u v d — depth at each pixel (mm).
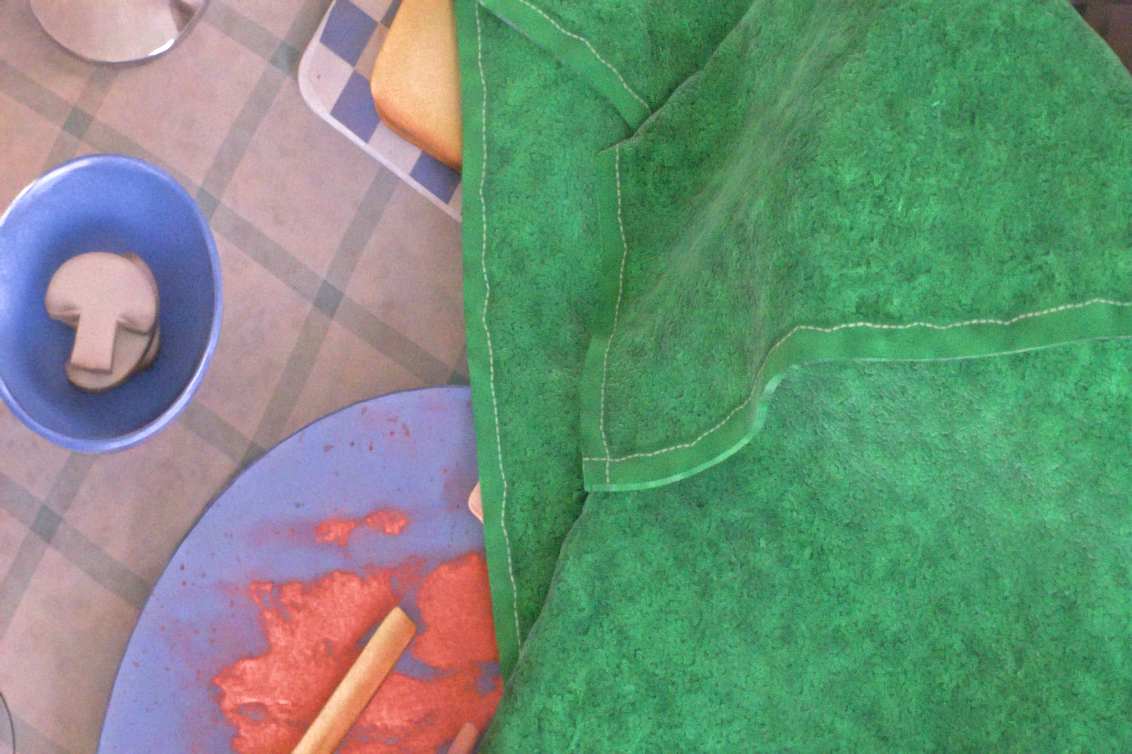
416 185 992
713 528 920
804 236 876
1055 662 888
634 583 911
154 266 972
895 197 874
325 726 927
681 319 929
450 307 983
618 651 908
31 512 962
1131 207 845
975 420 874
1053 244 851
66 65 1010
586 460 922
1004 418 868
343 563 945
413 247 990
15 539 960
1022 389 861
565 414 942
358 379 976
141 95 1007
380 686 935
